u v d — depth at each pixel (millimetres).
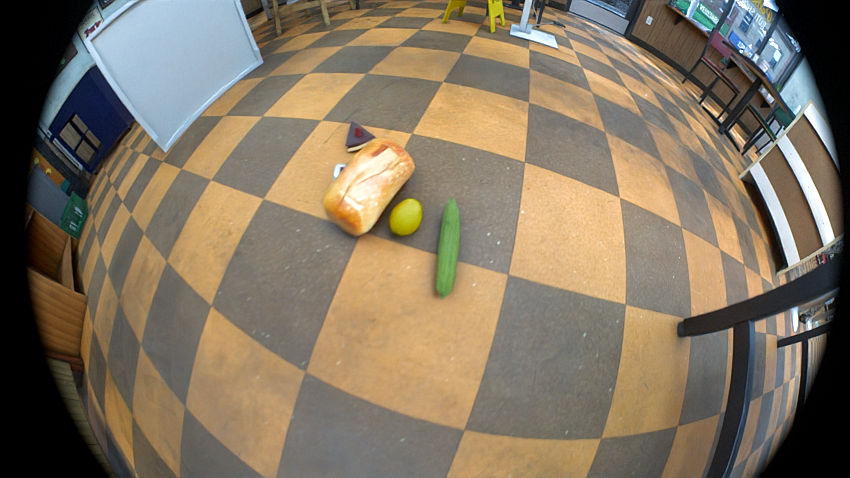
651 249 471
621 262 456
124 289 350
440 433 313
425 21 1118
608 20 1695
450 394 347
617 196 542
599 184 557
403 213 423
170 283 393
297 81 781
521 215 505
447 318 409
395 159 430
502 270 450
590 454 268
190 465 172
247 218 489
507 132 624
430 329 399
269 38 1218
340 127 625
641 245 476
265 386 326
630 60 1221
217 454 221
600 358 364
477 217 500
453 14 1227
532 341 388
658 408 287
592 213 513
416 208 428
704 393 268
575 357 369
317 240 469
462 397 345
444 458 290
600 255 464
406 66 796
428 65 801
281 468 245
